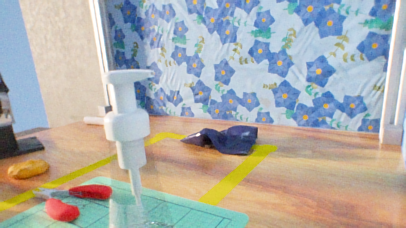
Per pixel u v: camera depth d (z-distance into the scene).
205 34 0.825
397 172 0.470
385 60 0.622
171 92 0.949
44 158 0.634
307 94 0.727
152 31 0.919
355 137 0.653
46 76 3.782
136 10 0.928
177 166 0.548
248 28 0.756
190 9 0.827
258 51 0.760
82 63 3.313
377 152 0.558
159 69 0.948
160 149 0.649
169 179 0.494
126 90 0.267
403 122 0.605
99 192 0.419
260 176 0.486
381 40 0.615
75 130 0.861
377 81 0.640
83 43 3.205
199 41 0.842
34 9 3.505
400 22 0.560
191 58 0.872
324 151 0.580
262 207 0.392
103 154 0.638
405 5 0.549
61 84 3.652
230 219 0.363
